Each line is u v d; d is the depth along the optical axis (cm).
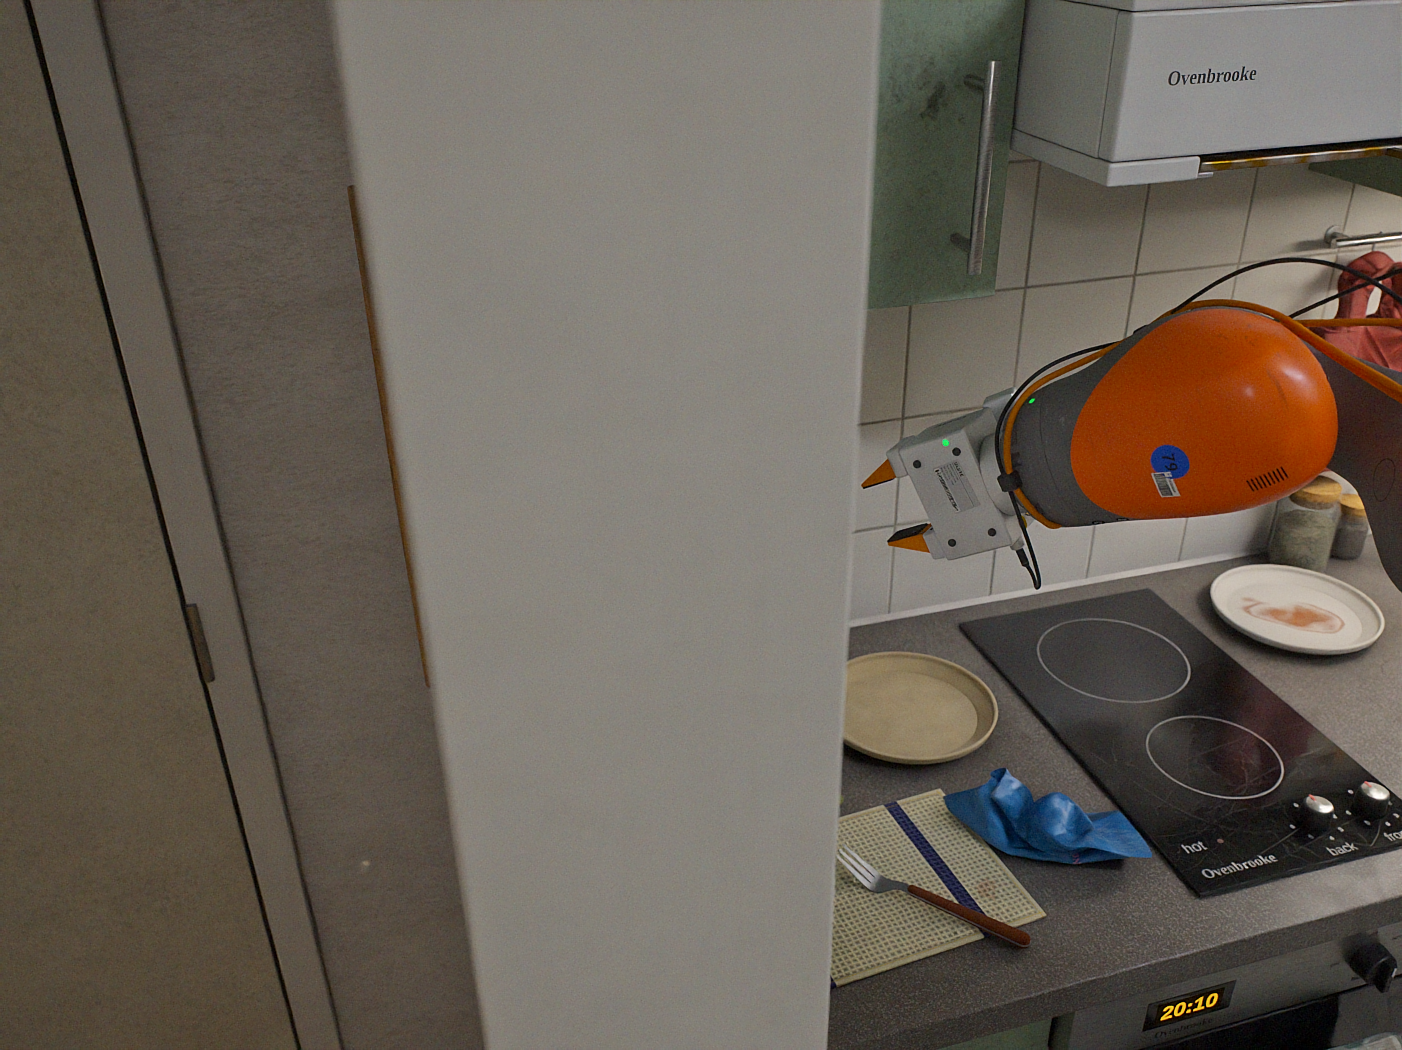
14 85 106.2
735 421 41.6
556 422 39.8
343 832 155.6
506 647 43.2
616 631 44.2
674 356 39.9
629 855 49.5
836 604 46.5
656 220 37.6
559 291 37.7
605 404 40.0
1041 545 165.4
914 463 89.0
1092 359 84.5
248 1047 165.2
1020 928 115.7
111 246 114.4
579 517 41.6
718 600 44.9
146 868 147.3
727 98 36.5
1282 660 153.6
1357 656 154.1
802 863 52.6
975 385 150.4
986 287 107.4
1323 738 139.0
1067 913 117.3
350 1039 172.6
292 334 124.9
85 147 110.0
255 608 137.8
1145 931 115.2
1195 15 86.1
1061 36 93.2
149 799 143.0
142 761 140.4
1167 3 85.1
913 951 113.1
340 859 157.5
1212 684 148.3
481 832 46.8
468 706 43.9
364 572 139.6
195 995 158.4
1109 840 122.6
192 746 141.4
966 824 126.6
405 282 36.3
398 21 33.0
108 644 132.6
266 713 144.4
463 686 43.4
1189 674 150.2
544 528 41.4
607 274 37.9
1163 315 82.3
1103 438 77.0
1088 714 143.5
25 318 115.1
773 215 38.6
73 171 112.9
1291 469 71.7
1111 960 112.2
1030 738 140.7
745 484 42.9
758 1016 56.4
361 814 155.1
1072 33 91.8
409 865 161.1
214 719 142.9
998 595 167.2
